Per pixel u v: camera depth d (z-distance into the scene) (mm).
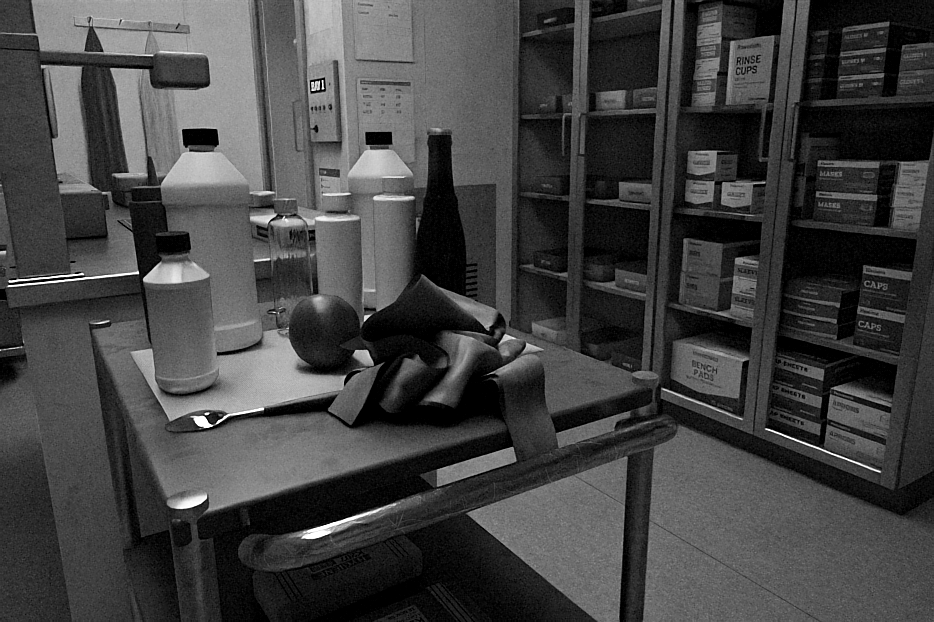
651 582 1696
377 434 540
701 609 1598
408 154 2948
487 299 3337
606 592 1661
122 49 3360
